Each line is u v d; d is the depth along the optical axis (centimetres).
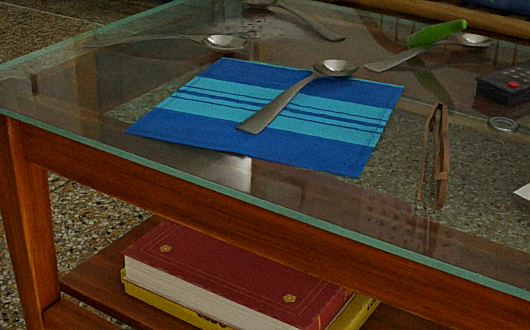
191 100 67.7
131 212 130.1
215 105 66.8
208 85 71.1
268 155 58.3
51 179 139.8
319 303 73.9
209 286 76.0
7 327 101.3
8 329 101.0
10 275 112.3
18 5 247.9
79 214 128.9
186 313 81.2
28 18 233.9
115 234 123.7
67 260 116.5
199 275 77.6
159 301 83.1
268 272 78.4
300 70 75.2
